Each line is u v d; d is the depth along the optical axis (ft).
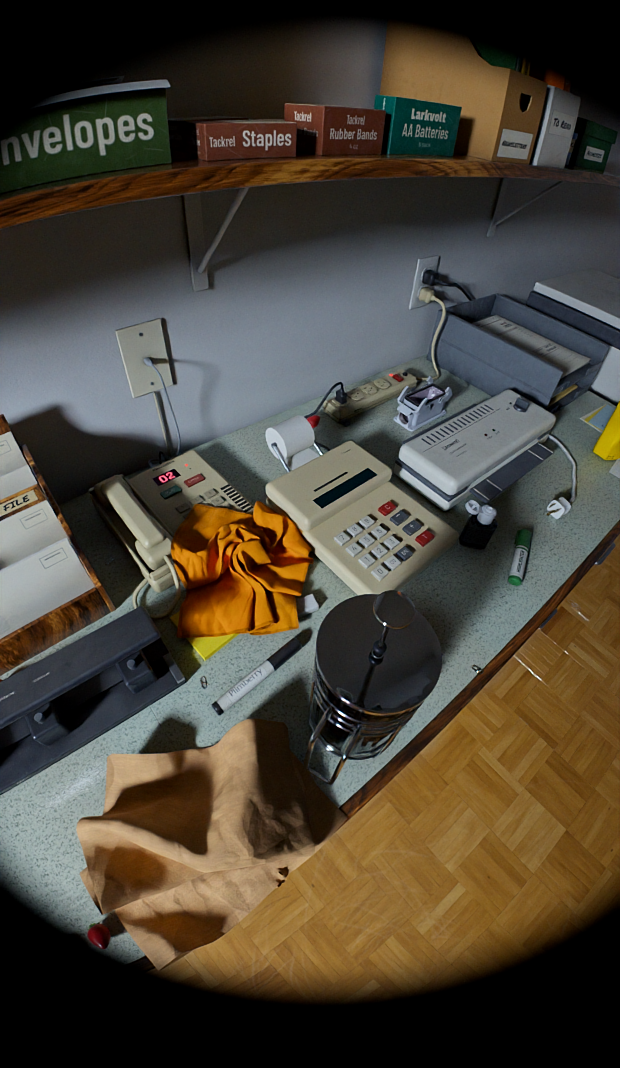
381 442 2.780
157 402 2.311
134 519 1.891
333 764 1.508
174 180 1.016
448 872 3.133
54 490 2.232
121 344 1.984
